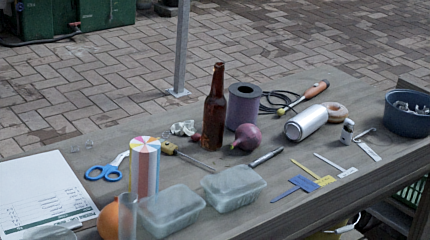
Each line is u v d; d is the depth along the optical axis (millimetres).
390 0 5813
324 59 4323
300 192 1399
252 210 1322
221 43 4432
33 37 4123
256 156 1523
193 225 1259
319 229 1415
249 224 1154
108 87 3633
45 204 1272
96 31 4433
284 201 1362
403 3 5759
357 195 1374
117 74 3813
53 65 3843
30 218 1228
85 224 1228
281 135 1629
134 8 4554
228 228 1260
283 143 1592
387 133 1690
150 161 1238
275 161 1509
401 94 1768
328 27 4954
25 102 3383
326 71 2046
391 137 1671
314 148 1583
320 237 1980
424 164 1542
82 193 1317
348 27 5001
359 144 1616
